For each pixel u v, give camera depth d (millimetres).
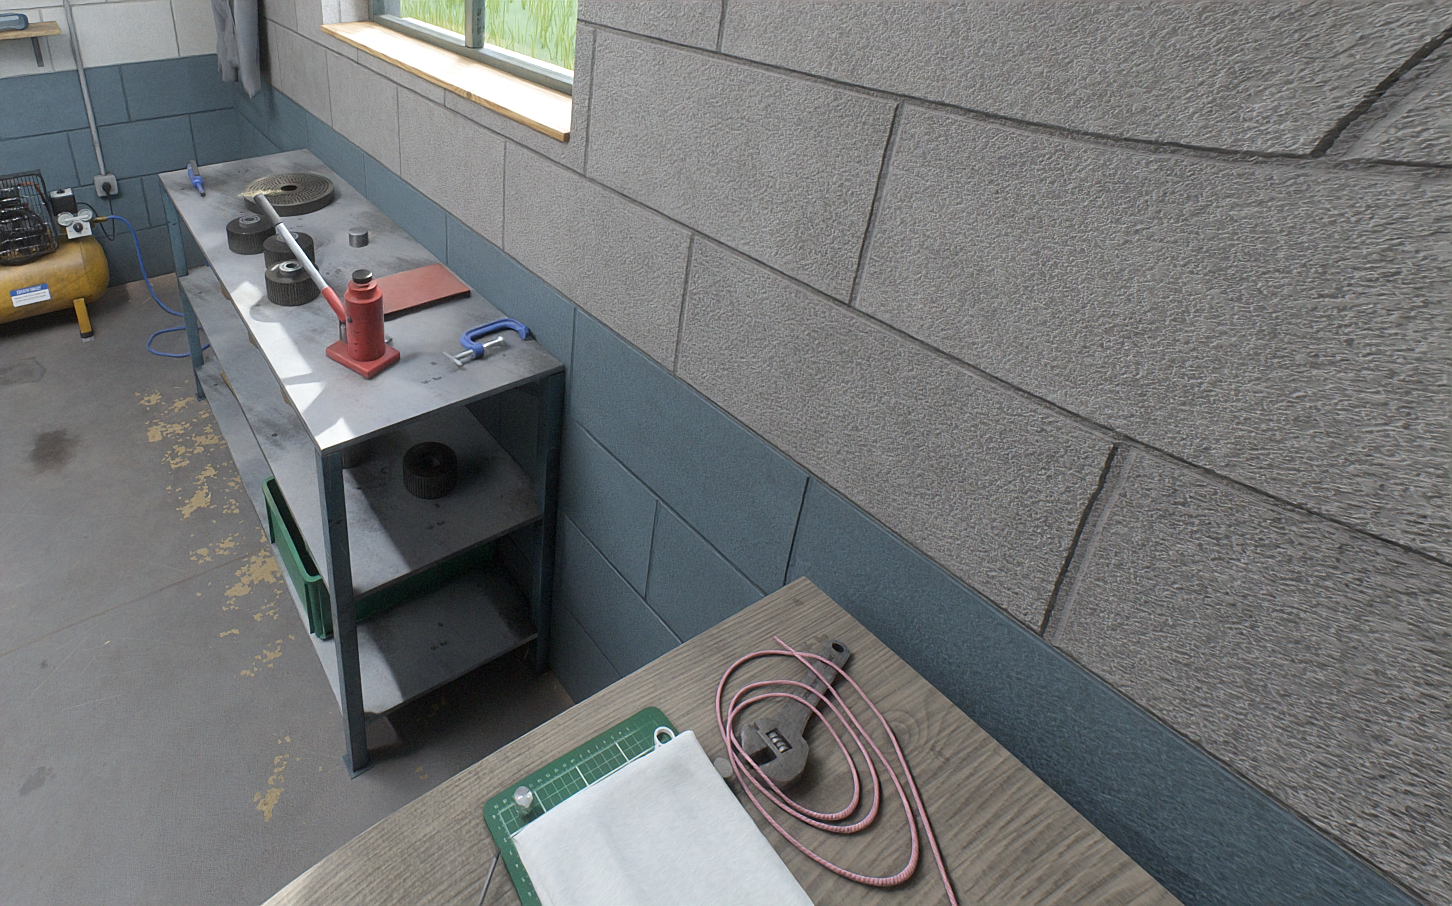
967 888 748
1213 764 769
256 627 1984
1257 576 697
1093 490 750
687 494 1264
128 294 3555
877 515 951
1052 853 780
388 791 1632
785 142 950
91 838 1596
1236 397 665
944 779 808
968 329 803
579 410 1498
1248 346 652
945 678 929
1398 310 611
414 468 1682
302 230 2084
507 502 1671
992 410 802
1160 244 667
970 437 828
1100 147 681
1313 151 611
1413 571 650
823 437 997
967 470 839
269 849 1554
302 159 2598
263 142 3242
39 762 1720
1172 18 638
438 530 1605
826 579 1044
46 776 1695
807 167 930
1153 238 669
